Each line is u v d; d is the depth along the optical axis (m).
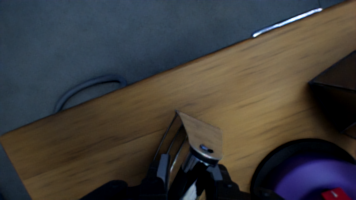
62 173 0.272
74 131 0.263
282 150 0.252
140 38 1.077
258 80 0.249
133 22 1.064
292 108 0.254
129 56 1.093
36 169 0.272
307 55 0.243
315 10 0.334
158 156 0.267
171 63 1.096
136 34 1.074
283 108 0.254
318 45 0.241
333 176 0.215
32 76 1.118
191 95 0.253
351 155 0.252
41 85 1.125
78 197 0.278
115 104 0.256
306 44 0.241
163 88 0.252
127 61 1.098
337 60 0.244
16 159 0.270
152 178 0.126
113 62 1.100
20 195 1.239
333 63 0.244
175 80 0.250
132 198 0.118
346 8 0.234
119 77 1.001
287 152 0.251
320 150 0.249
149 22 1.063
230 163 0.267
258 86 0.250
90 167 0.271
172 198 0.145
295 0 1.036
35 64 1.107
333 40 0.240
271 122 0.257
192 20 1.059
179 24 1.063
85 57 1.097
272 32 0.240
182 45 1.080
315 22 0.237
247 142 0.262
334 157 0.232
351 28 0.237
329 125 0.257
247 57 0.244
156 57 1.092
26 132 0.264
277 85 0.249
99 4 1.052
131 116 0.258
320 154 0.238
